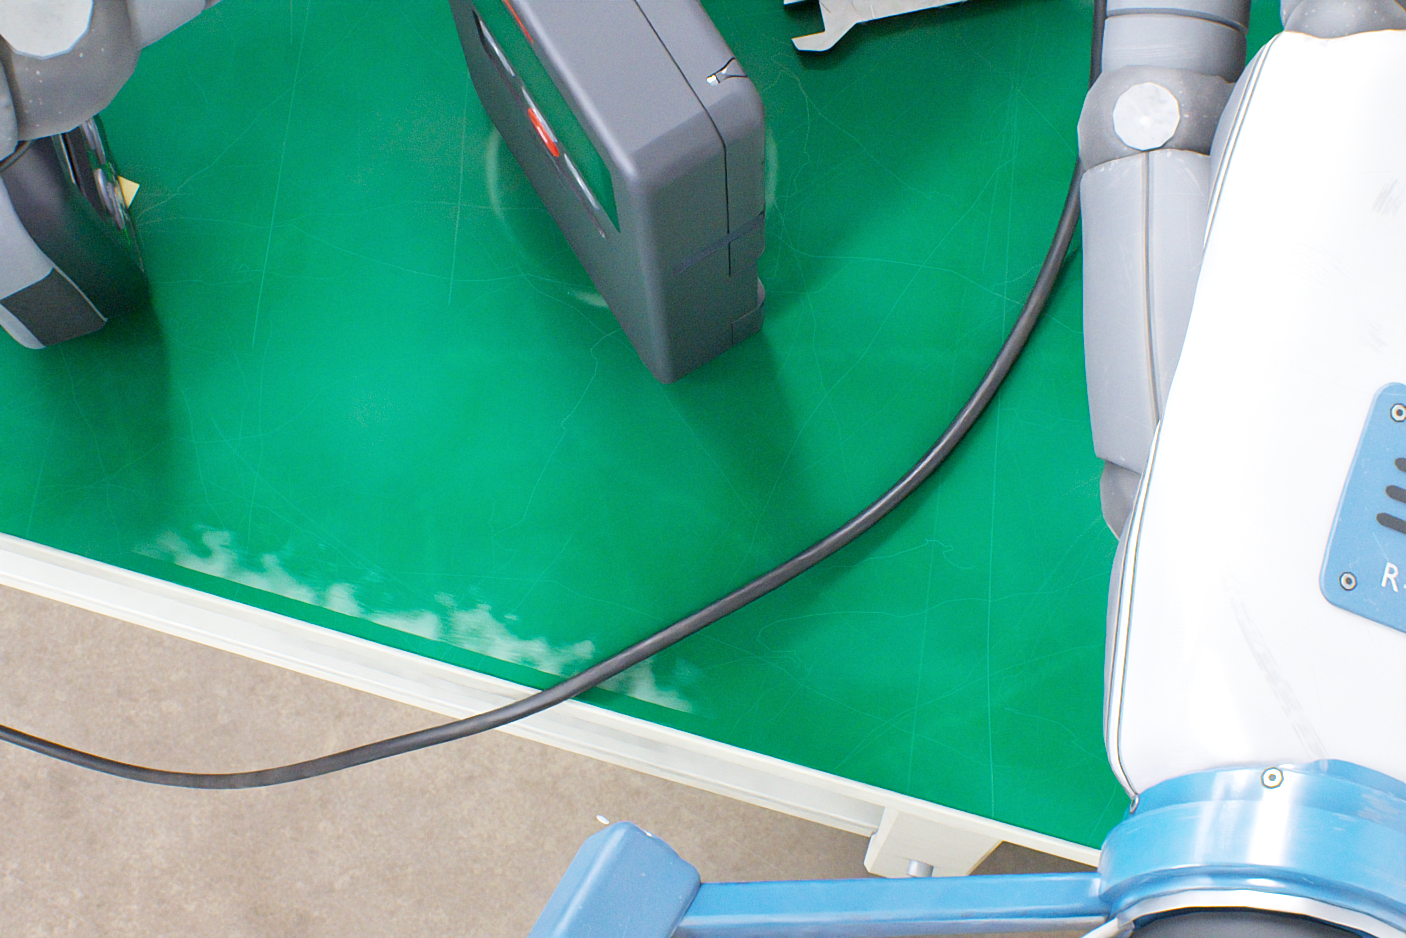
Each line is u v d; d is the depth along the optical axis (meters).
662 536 0.759
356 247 0.772
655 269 0.650
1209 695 0.577
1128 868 0.577
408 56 0.780
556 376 0.766
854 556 0.758
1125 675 0.594
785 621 0.756
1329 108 0.586
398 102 0.778
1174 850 0.570
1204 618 0.576
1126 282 0.602
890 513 0.759
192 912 1.493
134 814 1.501
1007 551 0.757
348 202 0.774
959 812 0.749
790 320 0.767
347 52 0.780
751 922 0.567
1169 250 0.599
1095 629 0.754
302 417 0.766
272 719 1.508
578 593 0.758
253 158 0.776
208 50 0.781
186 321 0.770
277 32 0.782
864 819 1.288
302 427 0.765
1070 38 0.778
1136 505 0.599
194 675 1.512
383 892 1.493
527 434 0.764
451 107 0.778
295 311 0.770
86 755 0.920
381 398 0.766
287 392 0.767
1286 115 0.589
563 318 0.769
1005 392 0.764
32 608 1.518
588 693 0.754
